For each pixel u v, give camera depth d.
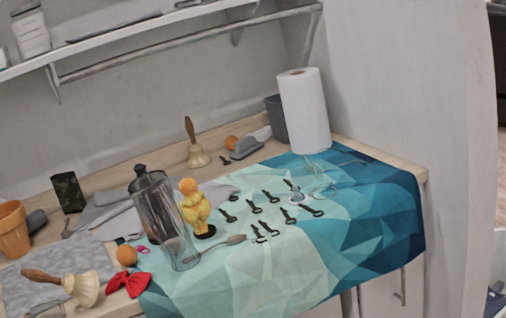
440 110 0.964
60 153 1.346
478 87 0.880
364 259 1.040
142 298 0.858
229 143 1.464
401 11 0.956
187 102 1.470
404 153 1.151
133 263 0.965
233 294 0.921
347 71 1.262
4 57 1.019
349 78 1.266
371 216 1.015
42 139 1.310
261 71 1.544
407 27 0.961
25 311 0.868
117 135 1.407
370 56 1.136
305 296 1.002
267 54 1.535
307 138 1.302
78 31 1.266
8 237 1.080
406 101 1.069
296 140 1.322
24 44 1.049
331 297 1.040
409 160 1.140
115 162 1.428
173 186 1.329
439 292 1.183
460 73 0.861
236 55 1.492
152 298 0.861
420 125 1.050
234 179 1.280
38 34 1.057
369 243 1.032
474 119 0.899
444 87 0.924
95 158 1.397
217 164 1.416
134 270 0.956
